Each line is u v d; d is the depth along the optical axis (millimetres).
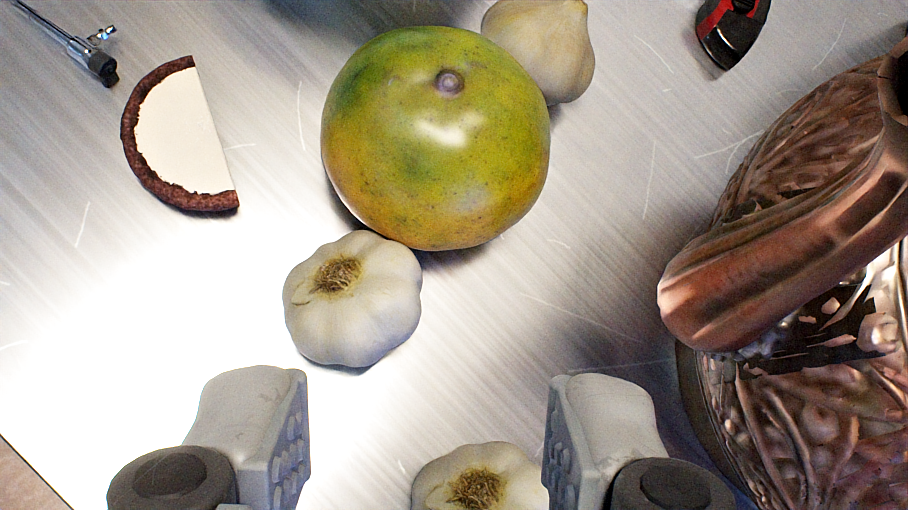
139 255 273
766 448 214
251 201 286
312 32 308
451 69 248
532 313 301
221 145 289
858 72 238
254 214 285
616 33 342
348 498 269
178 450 88
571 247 312
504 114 246
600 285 311
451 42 253
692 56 349
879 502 193
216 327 273
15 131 273
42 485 1008
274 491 92
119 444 257
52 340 259
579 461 90
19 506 996
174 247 276
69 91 281
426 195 245
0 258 262
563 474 99
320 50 307
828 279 154
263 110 296
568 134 324
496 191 249
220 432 92
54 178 272
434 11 324
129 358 264
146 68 289
